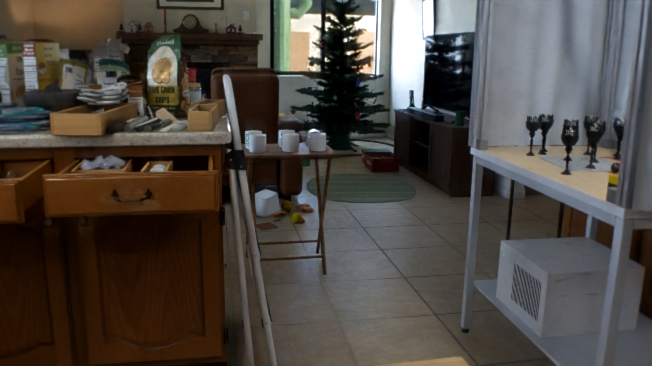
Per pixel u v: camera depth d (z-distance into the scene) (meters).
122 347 1.916
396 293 2.877
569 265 1.971
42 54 2.178
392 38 7.825
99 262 1.845
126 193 1.512
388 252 3.471
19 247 1.786
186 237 1.875
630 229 1.435
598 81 2.370
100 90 2.060
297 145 2.969
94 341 1.894
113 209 1.515
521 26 2.279
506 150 2.253
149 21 6.942
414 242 3.661
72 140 1.728
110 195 1.505
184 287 1.911
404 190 5.028
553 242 2.215
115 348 1.912
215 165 1.858
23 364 1.868
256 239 1.965
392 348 2.336
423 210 4.413
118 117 1.869
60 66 2.270
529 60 2.303
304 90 7.172
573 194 1.624
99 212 1.510
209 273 1.913
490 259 3.370
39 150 1.751
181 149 1.827
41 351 1.870
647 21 1.308
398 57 7.593
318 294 2.854
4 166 1.771
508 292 2.179
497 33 2.254
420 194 4.914
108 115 1.773
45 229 1.786
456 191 4.825
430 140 5.198
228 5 7.065
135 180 1.508
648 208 1.388
